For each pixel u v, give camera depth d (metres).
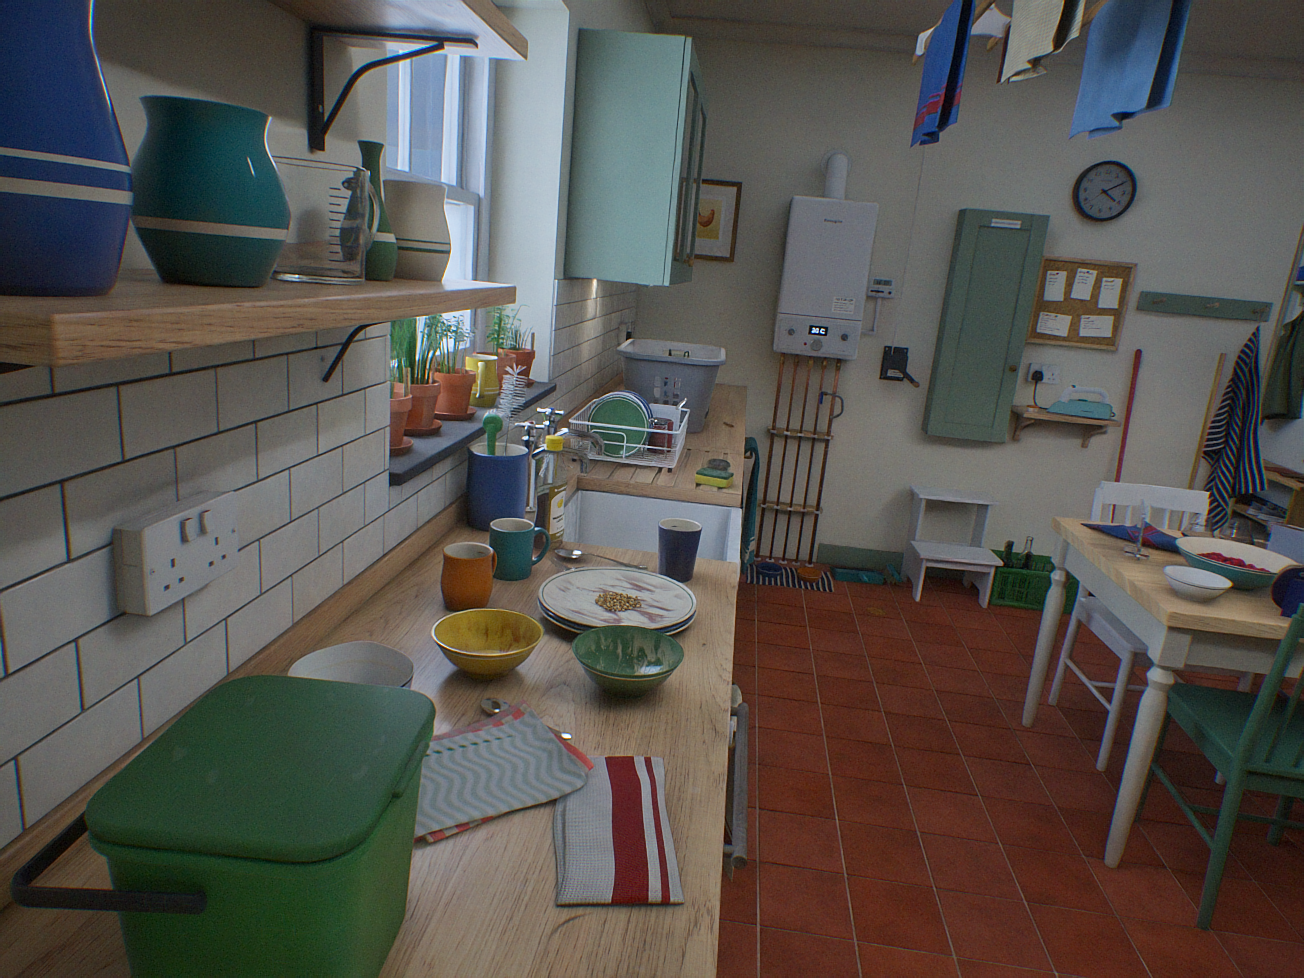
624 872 0.829
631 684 1.128
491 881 0.811
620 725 1.103
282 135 1.035
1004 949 2.019
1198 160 3.958
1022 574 4.177
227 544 0.941
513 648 1.247
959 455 4.408
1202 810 2.298
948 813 2.521
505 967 0.716
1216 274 4.068
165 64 0.824
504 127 2.440
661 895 0.803
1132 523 4.397
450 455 1.754
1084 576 2.722
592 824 0.896
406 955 0.719
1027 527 4.461
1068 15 1.855
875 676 3.351
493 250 2.528
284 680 0.742
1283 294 4.057
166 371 0.859
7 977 0.664
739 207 4.215
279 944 0.575
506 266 2.536
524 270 2.533
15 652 0.712
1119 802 2.307
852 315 4.025
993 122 4.011
